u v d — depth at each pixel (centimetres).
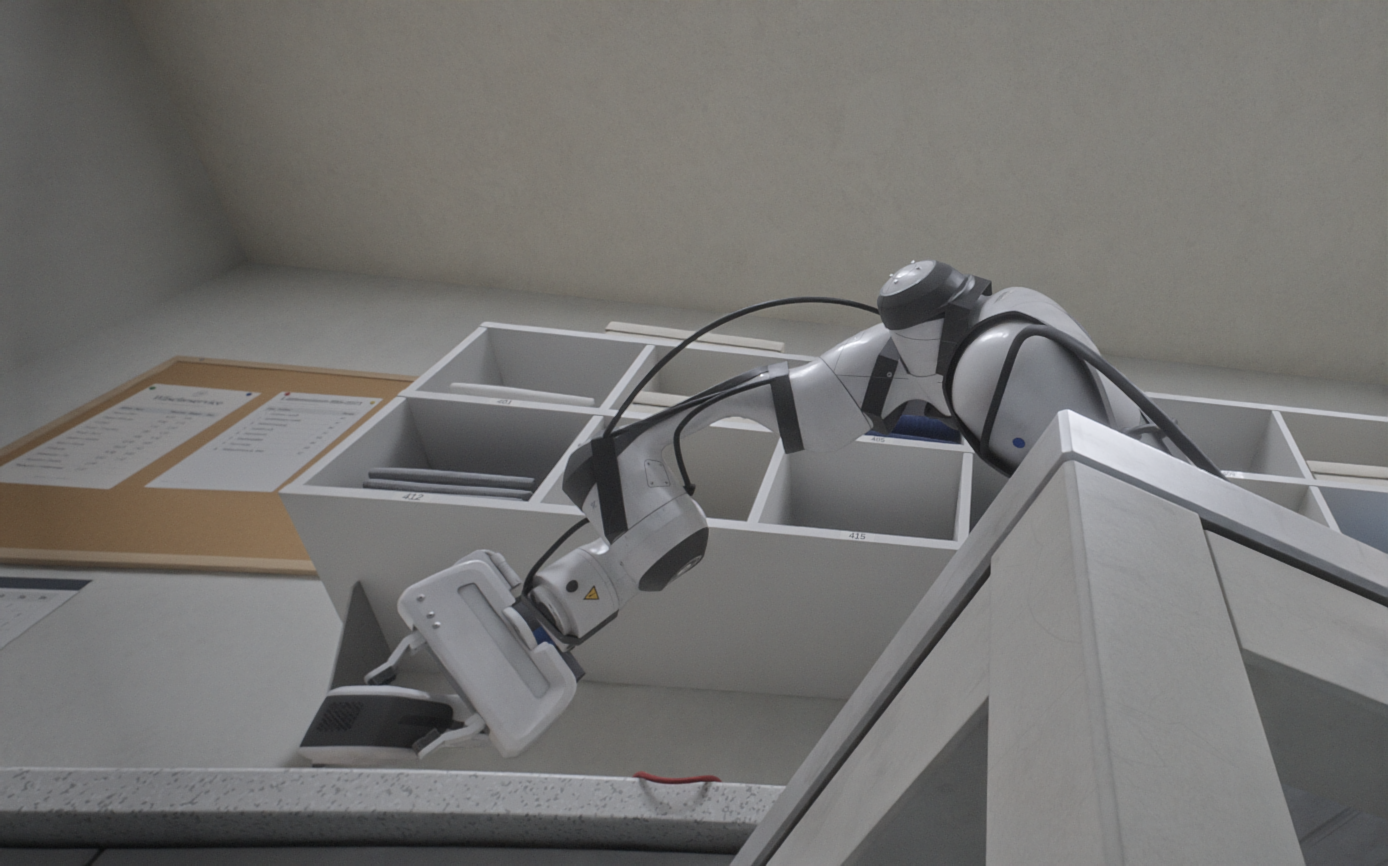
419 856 52.9
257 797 52.4
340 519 105.7
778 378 86.1
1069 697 10.9
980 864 16.5
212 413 165.0
